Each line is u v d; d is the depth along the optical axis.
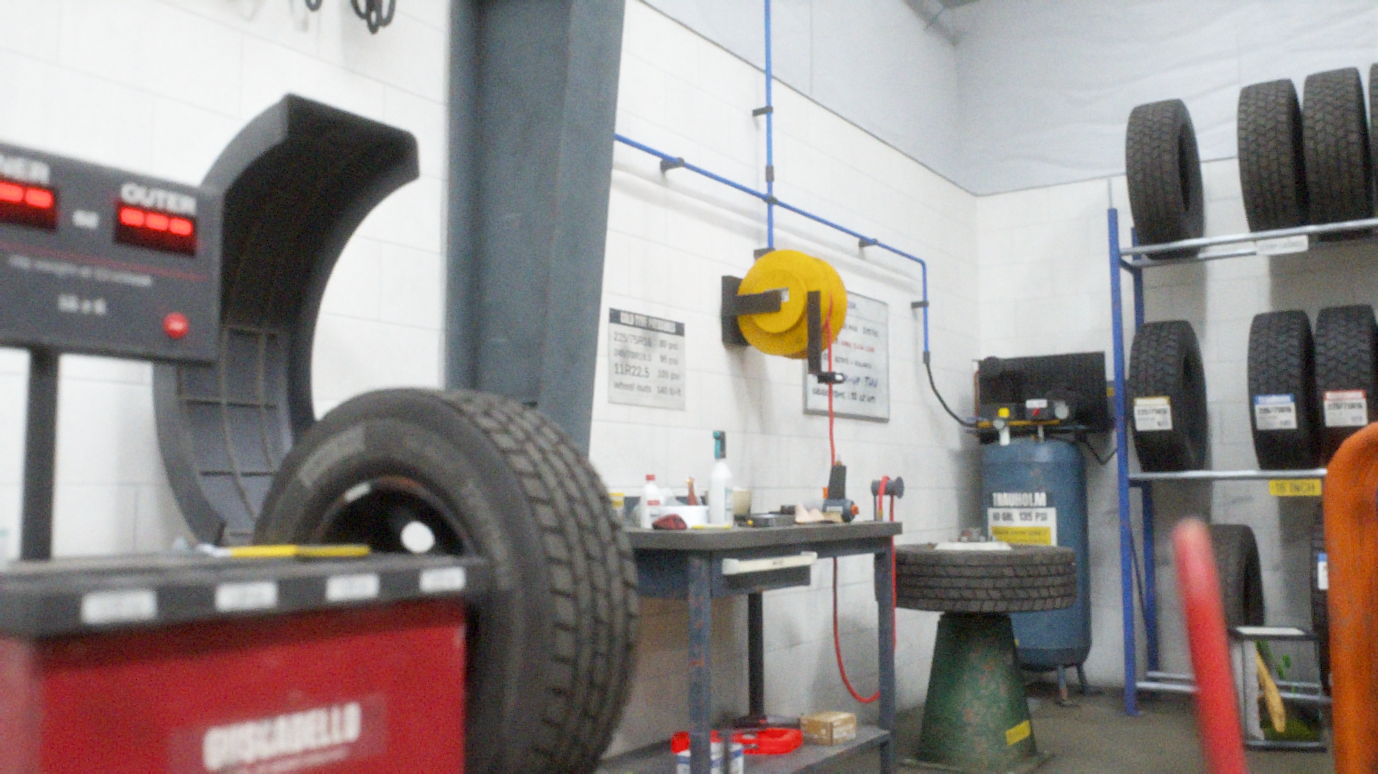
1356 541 3.003
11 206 1.504
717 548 2.863
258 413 2.401
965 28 6.633
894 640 3.938
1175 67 5.960
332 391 2.700
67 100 2.212
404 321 2.897
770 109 4.339
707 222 4.087
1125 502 5.143
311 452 1.915
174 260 1.697
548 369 2.783
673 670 3.764
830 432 3.939
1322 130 4.674
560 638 1.603
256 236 2.341
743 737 3.481
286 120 2.027
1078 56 6.250
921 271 5.670
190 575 1.385
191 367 1.747
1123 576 5.124
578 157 2.840
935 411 5.716
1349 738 2.745
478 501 1.684
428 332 2.962
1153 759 4.210
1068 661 5.373
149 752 1.210
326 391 2.686
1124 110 6.096
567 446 1.820
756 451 4.275
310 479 1.909
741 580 3.002
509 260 2.992
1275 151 4.773
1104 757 4.254
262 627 1.334
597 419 3.512
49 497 1.564
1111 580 5.825
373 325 2.813
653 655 3.679
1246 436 5.514
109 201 1.618
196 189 1.734
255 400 2.406
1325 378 4.607
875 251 5.239
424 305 2.955
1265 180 4.815
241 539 2.173
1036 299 6.152
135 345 1.639
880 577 3.754
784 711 4.337
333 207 2.410
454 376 2.972
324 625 1.406
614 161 3.656
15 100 2.129
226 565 1.591
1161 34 6.010
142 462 2.301
